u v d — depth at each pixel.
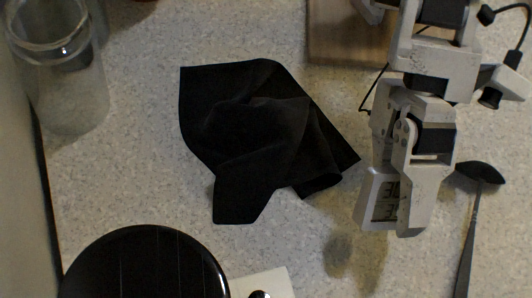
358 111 0.618
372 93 0.629
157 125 0.595
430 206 0.479
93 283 0.332
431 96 0.471
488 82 0.489
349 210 0.574
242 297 0.516
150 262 0.339
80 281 0.332
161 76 0.618
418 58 0.454
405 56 0.454
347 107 0.619
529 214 0.586
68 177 0.566
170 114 0.601
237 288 0.519
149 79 0.615
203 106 0.606
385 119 0.489
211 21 0.650
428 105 0.454
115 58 0.623
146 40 0.634
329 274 0.547
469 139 0.615
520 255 0.568
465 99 0.464
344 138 0.605
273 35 0.649
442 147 0.464
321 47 0.632
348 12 0.653
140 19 0.645
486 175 0.578
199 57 0.631
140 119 0.596
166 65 0.624
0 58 0.492
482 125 0.623
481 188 0.569
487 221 0.580
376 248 0.561
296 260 0.550
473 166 0.581
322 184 0.578
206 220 0.559
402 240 0.566
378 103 0.498
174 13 0.651
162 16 0.648
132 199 0.562
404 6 0.448
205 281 0.337
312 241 0.559
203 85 0.615
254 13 0.659
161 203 0.563
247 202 0.562
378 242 0.563
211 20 0.651
